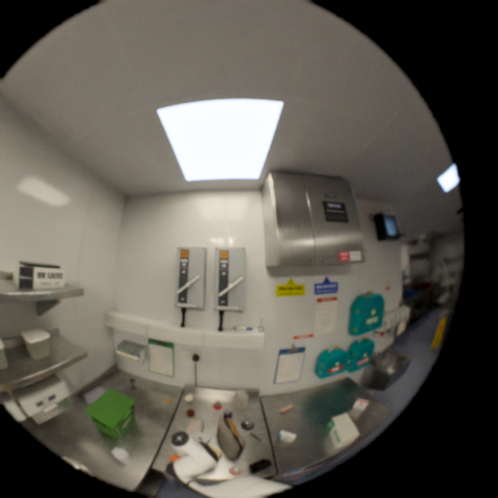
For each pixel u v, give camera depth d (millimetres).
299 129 488
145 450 229
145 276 1038
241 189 1071
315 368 697
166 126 544
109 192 999
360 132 363
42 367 226
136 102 401
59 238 600
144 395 671
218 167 842
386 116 191
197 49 220
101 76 248
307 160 673
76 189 692
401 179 460
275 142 595
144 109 440
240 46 200
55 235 573
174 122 525
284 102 379
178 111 470
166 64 267
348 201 693
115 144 611
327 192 726
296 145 587
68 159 587
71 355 388
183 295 860
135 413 488
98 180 866
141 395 664
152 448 255
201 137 615
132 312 995
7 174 242
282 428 370
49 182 497
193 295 852
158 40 174
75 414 280
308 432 266
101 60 185
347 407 298
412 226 1076
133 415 428
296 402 557
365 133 351
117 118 458
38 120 286
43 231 496
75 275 705
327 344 740
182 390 784
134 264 1071
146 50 202
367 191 780
